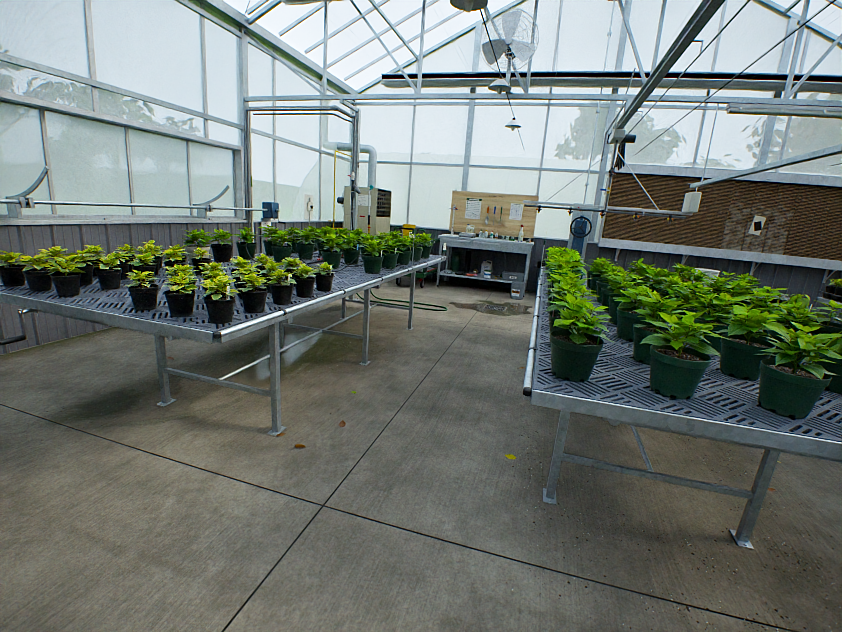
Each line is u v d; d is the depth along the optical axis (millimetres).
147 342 3470
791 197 5931
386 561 1471
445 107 7269
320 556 1470
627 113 3916
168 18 3897
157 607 1223
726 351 1418
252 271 2004
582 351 1215
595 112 6618
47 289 1897
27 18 2829
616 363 1480
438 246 7852
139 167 3941
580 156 6831
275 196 5888
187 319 1613
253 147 5332
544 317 2103
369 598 1321
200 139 4444
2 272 1888
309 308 2076
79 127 3363
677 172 6268
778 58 5760
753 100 3564
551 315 1634
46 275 1875
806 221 5943
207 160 4732
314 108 4743
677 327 1199
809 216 5917
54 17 2990
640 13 6126
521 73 6484
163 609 1219
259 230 5645
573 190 6983
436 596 1346
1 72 2743
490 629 1245
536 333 1814
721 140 6205
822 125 5788
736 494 1635
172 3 3909
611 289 2427
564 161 6920
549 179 7053
